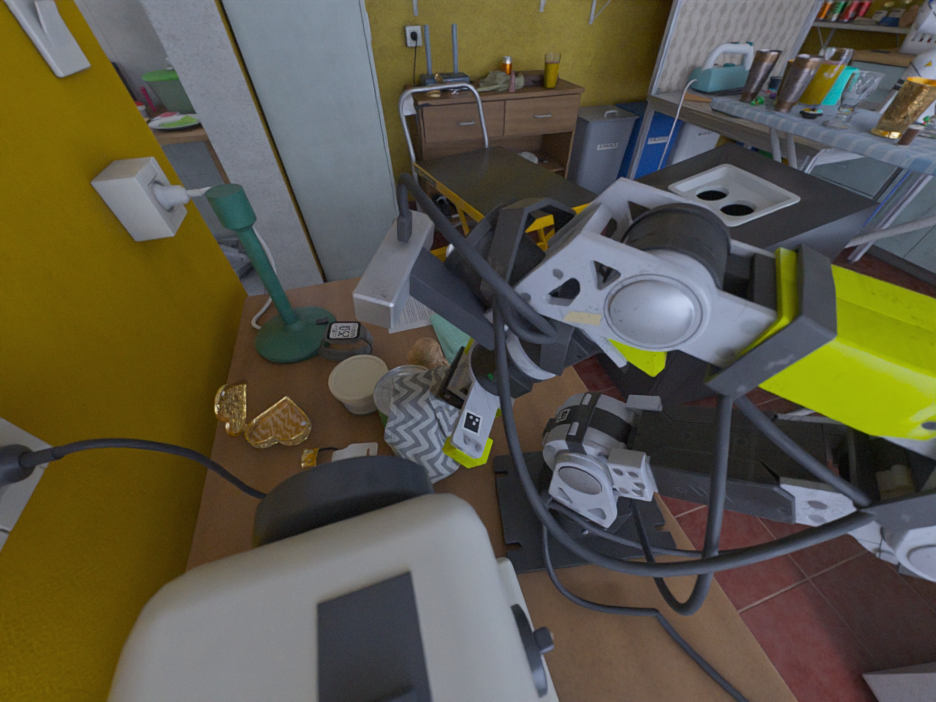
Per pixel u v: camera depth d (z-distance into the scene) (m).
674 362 1.158
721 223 0.180
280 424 0.487
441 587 0.114
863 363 0.142
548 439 0.314
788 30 2.052
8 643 0.252
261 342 0.579
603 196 0.214
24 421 0.296
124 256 0.457
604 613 0.341
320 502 0.145
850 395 0.152
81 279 0.384
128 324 0.437
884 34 2.267
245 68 1.309
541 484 0.409
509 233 0.195
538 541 0.377
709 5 1.828
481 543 0.130
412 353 0.487
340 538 0.126
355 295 0.202
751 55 1.361
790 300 0.155
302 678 0.099
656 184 1.158
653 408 0.289
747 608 0.957
